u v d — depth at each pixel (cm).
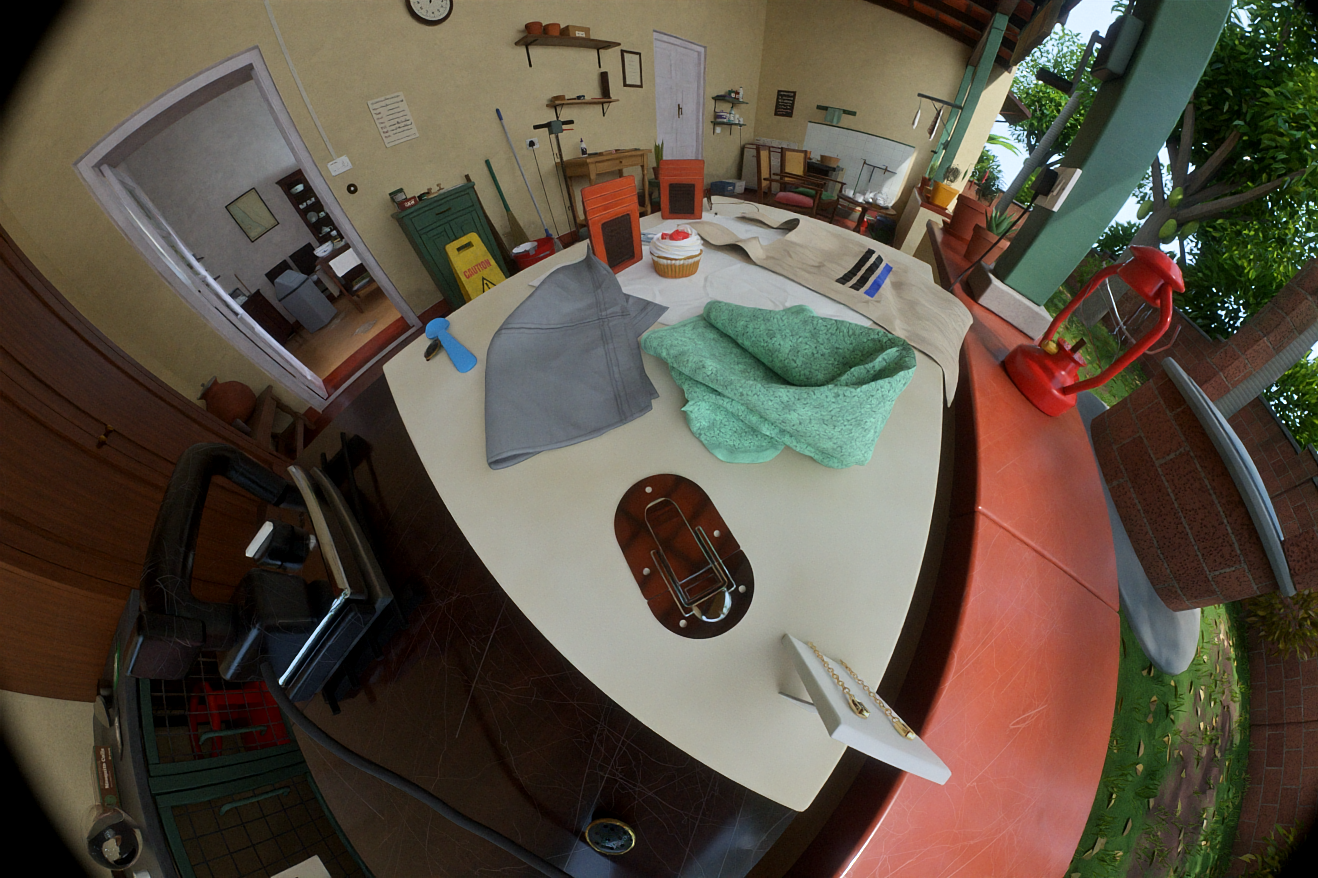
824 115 259.6
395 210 105.6
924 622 16.2
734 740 8.7
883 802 6.4
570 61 116.4
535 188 176.1
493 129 119.9
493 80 94.5
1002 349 30.0
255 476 8.1
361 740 6.0
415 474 17.5
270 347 79.6
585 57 120.4
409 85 62.6
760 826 6.3
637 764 8.6
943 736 8.0
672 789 7.8
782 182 174.7
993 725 7.3
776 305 27.6
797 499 16.0
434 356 24.0
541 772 7.8
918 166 240.1
